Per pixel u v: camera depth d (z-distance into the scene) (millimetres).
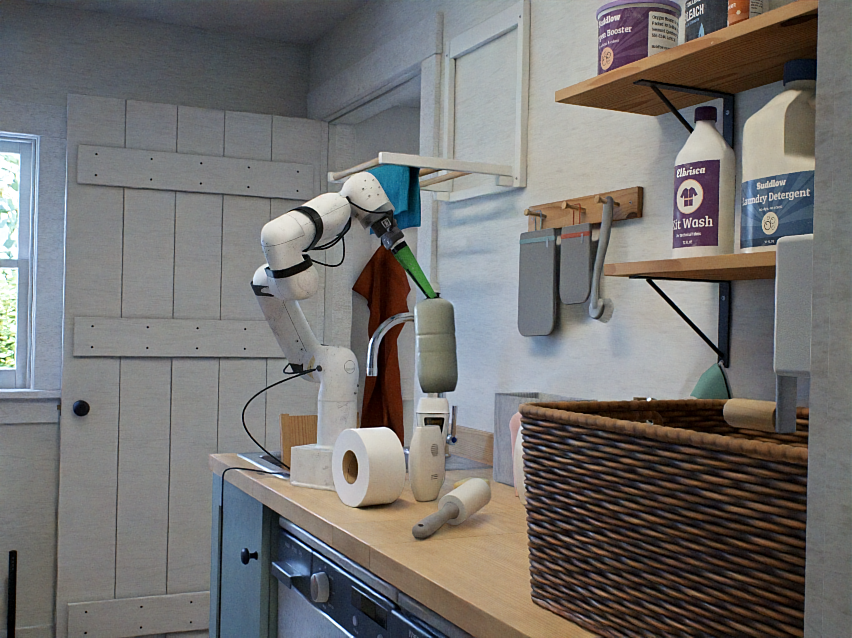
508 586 1236
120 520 3282
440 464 1825
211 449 3404
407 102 3823
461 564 1344
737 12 1401
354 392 1961
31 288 3321
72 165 3210
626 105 1759
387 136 3864
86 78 3367
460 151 2573
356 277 3813
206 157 3368
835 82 565
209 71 3553
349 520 1626
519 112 2260
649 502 953
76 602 3227
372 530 1552
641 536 969
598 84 1626
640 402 1264
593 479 1036
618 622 1009
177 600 3341
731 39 1347
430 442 1806
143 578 3314
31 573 3306
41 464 3316
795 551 795
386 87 3056
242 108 3608
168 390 3342
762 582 829
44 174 3293
